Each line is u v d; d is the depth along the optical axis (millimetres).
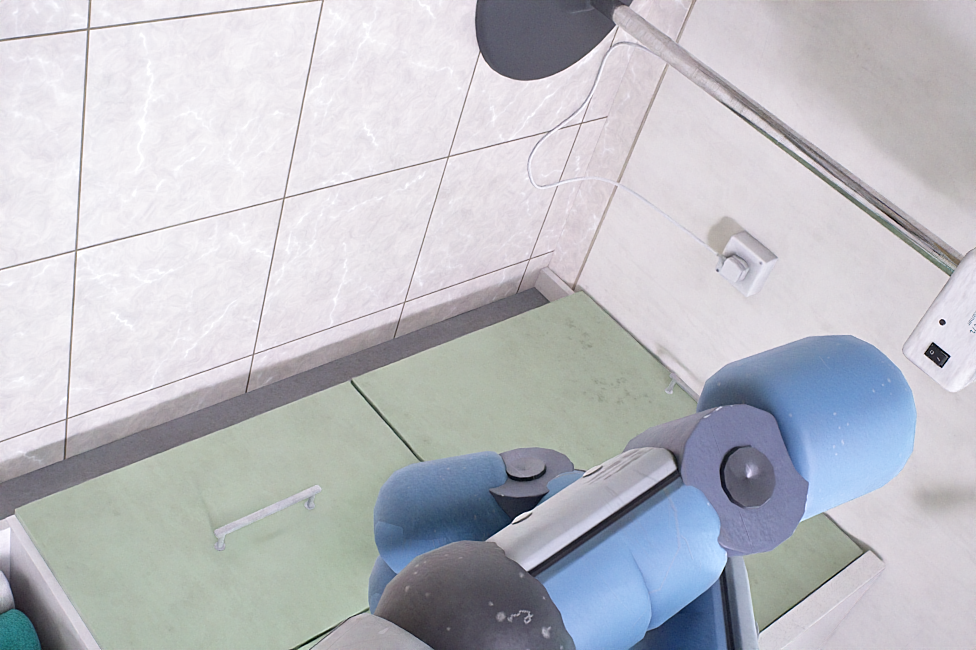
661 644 111
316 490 1789
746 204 2065
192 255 1722
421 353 2137
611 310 2385
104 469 1843
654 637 113
